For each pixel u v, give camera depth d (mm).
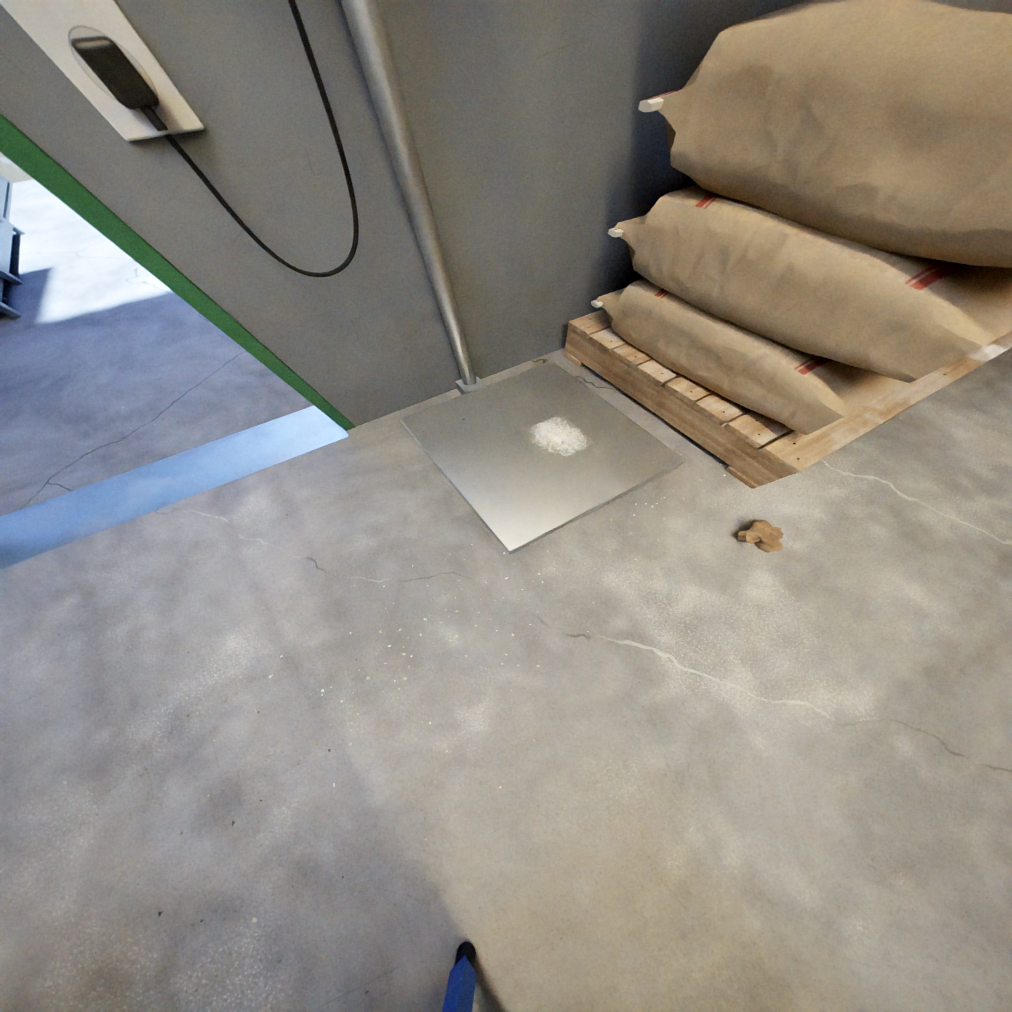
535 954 386
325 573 635
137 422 865
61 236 1504
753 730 488
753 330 529
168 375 961
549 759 478
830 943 383
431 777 472
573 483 634
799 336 477
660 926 394
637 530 661
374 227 467
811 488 698
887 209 338
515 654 551
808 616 568
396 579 624
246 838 445
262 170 367
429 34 339
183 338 1056
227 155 345
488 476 649
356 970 384
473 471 657
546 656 548
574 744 486
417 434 712
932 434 763
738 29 344
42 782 483
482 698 520
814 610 572
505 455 675
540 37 379
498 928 397
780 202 405
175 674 552
